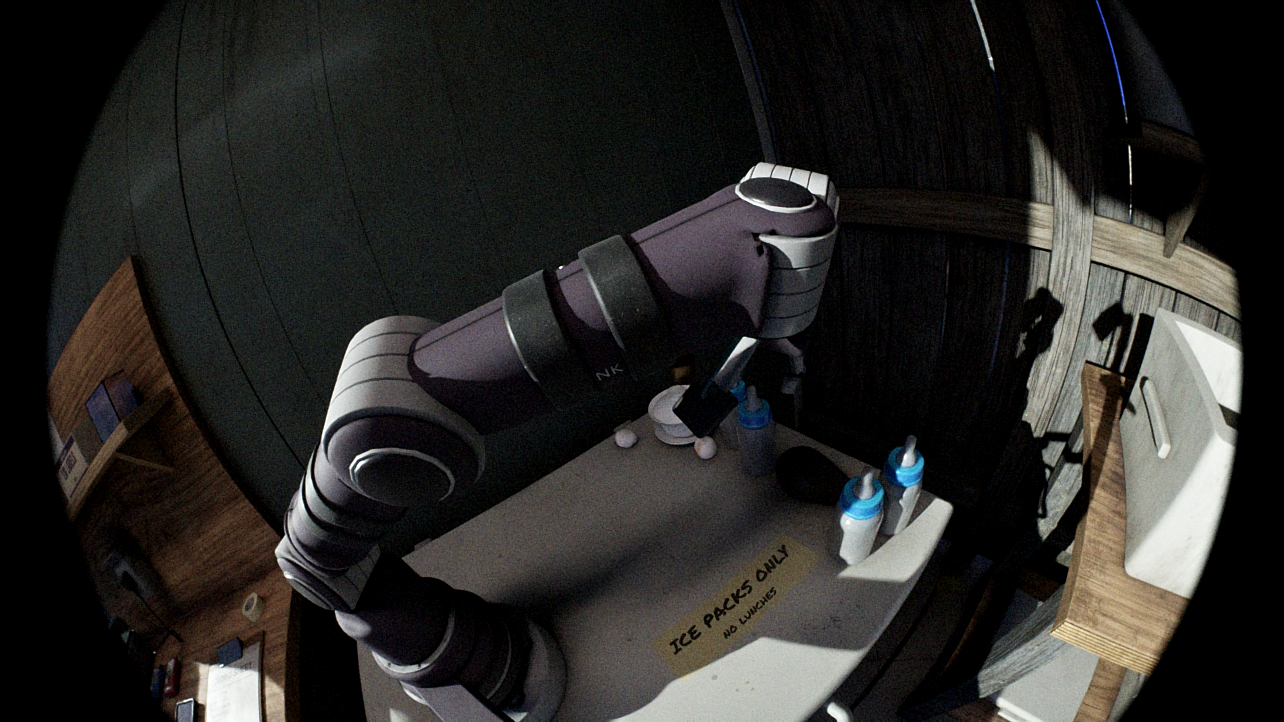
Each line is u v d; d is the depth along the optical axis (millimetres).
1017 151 356
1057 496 383
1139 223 165
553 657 278
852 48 516
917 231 640
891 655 656
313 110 307
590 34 510
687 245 100
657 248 101
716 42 658
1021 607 402
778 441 522
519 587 397
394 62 354
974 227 494
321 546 123
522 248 576
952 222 532
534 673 252
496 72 454
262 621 254
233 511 315
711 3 614
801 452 399
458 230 508
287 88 262
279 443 393
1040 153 314
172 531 206
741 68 720
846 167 710
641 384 786
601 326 101
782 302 113
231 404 327
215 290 281
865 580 292
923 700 390
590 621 341
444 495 106
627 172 642
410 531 562
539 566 424
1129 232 186
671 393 554
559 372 103
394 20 319
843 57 547
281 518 399
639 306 99
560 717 236
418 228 471
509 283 578
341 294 424
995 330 559
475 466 110
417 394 93
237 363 329
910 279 710
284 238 345
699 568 376
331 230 390
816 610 285
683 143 691
